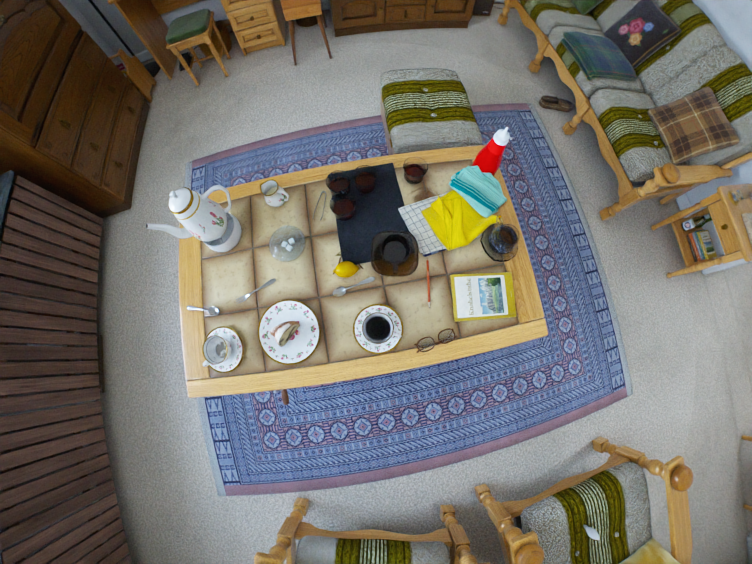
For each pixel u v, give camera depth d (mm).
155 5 1530
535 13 1511
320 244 938
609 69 1263
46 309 1027
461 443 1303
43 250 1045
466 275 904
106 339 1417
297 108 1743
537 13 1496
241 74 1841
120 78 1433
